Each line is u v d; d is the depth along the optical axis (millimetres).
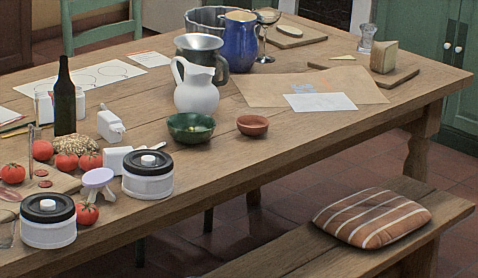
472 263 3703
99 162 2476
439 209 3102
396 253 2846
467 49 4448
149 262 3580
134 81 3070
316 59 3298
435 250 3109
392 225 2879
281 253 2806
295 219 3938
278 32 3530
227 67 2916
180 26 5630
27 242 2151
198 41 3015
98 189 2351
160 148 2645
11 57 4946
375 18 4765
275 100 2994
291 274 2708
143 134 2719
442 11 4479
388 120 3017
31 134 2345
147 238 3733
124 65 3184
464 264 3693
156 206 2370
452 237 3877
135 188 2373
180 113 2722
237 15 3200
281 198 4093
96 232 2249
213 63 2947
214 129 2668
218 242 3740
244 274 2694
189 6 5541
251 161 2607
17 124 2727
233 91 3043
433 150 4617
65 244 2159
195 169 2544
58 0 5654
